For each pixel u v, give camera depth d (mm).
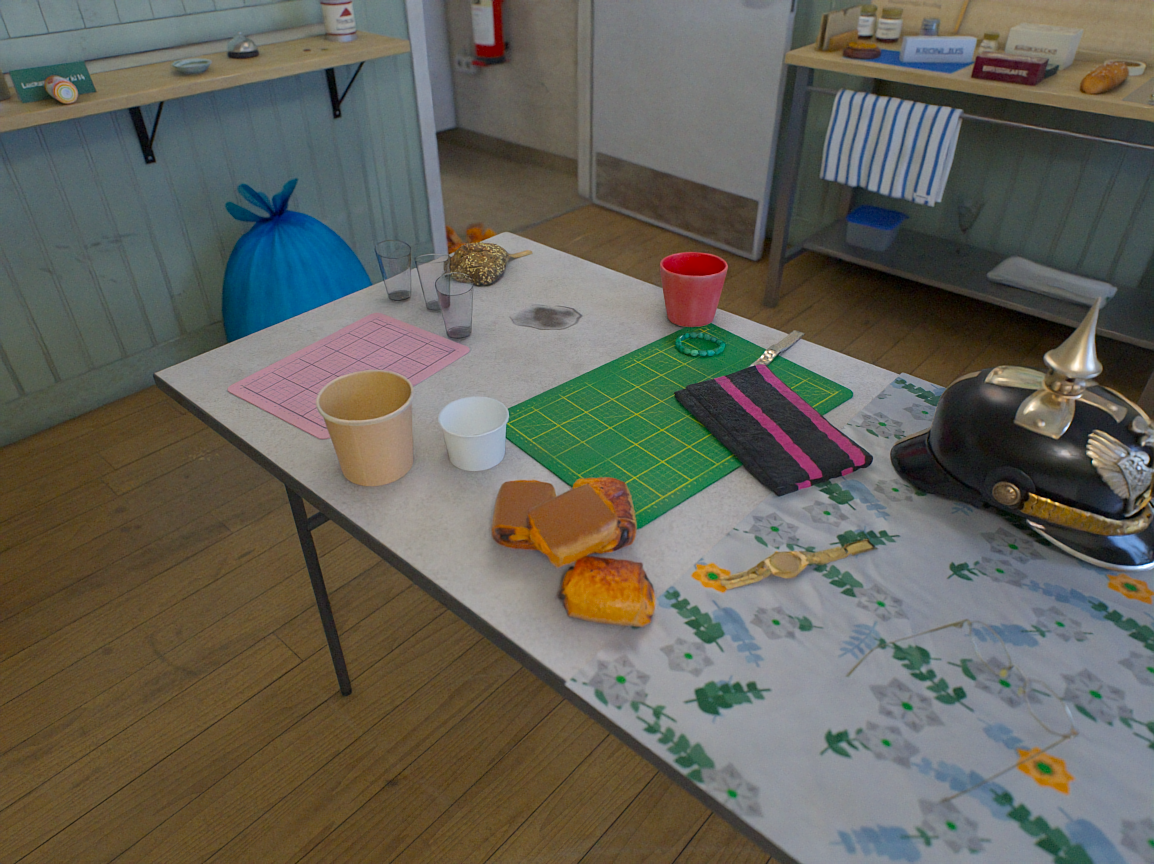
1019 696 773
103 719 1613
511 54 4079
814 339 2820
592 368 1256
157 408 2495
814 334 2849
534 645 824
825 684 784
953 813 681
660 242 3505
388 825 1437
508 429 1122
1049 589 882
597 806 1463
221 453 2310
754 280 3199
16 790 1495
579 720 1605
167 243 2471
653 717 756
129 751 1556
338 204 2859
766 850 678
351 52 2374
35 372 2336
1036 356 2720
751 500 1004
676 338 1324
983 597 873
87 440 2363
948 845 659
